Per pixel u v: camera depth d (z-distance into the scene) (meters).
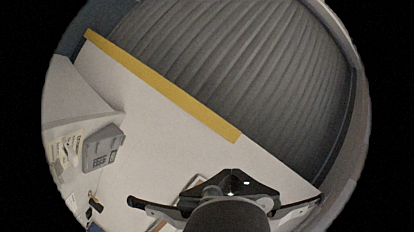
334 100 1.100
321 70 1.063
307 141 1.106
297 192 0.743
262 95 1.042
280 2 0.973
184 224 0.088
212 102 1.035
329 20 0.772
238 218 0.062
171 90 0.666
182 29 0.968
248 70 1.026
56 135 0.191
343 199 0.657
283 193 0.736
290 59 1.033
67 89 0.369
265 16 0.981
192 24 0.970
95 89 0.652
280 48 1.017
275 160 0.714
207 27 0.981
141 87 0.664
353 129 0.844
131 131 0.678
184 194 0.119
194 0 0.945
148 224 0.728
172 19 0.957
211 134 0.691
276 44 1.019
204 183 0.144
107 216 0.720
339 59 1.057
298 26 1.004
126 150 0.684
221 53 1.001
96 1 0.422
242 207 0.073
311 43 1.027
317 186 1.008
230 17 0.979
